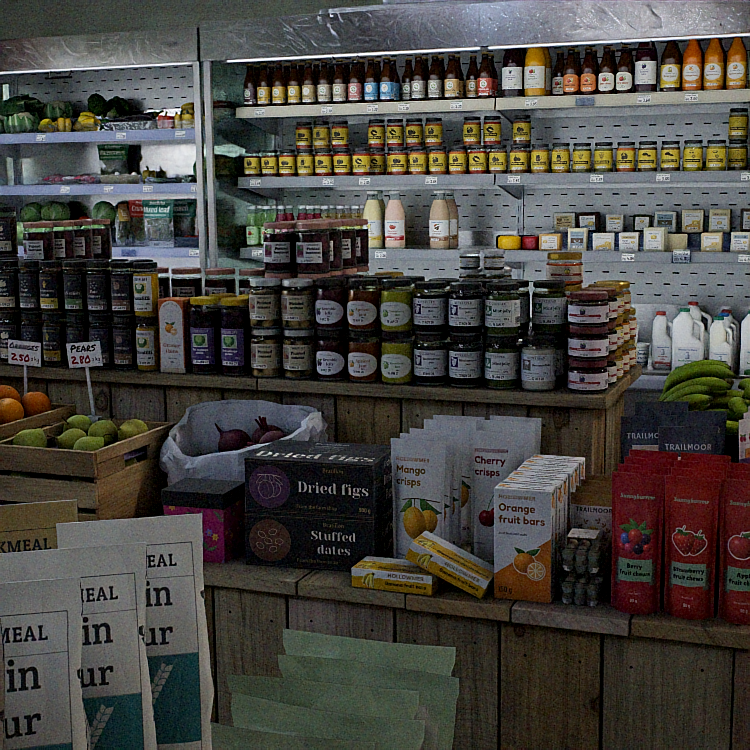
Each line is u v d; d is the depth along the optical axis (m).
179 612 0.823
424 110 5.139
